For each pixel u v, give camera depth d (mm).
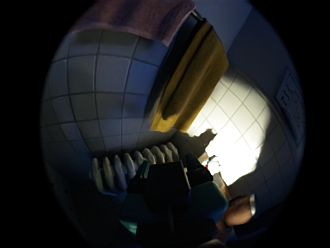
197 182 65
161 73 258
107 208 391
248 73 240
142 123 390
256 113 243
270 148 176
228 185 350
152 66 221
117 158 322
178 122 399
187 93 248
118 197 549
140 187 65
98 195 417
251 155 264
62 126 96
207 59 182
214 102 421
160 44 177
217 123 418
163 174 55
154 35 103
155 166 65
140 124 387
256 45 137
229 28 169
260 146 226
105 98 197
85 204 234
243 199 183
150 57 195
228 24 149
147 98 305
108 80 168
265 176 173
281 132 122
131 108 292
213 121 436
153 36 104
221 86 375
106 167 258
